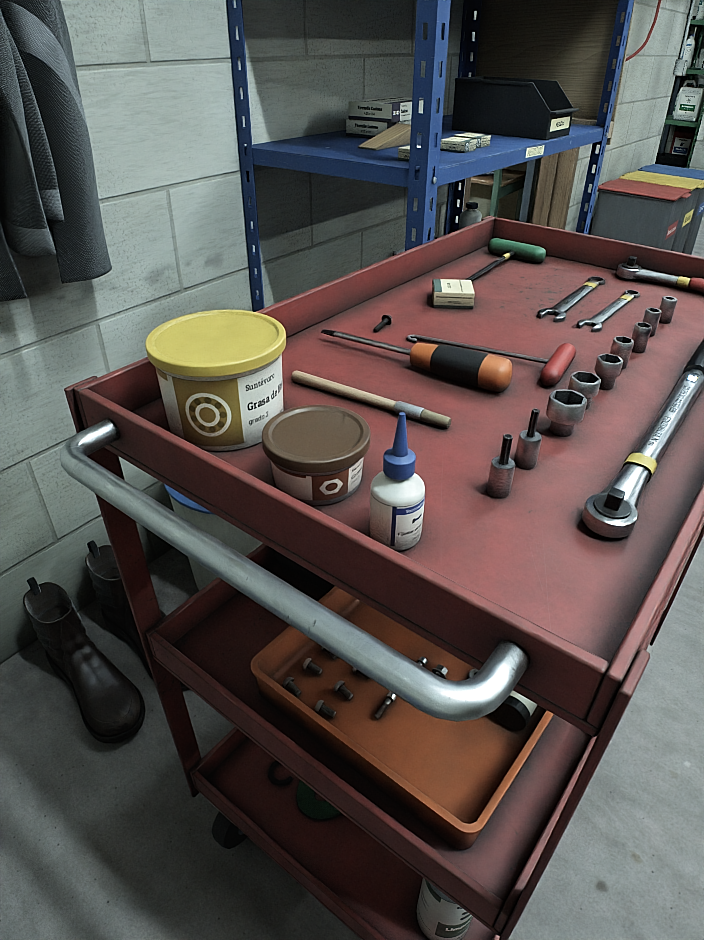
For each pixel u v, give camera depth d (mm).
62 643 1103
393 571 334
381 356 625
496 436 504
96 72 939
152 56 1000
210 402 455
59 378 1091
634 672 272
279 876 906
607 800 998
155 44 996
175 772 1038
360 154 1120
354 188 1533
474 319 707
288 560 762
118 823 966
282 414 449
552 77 1615
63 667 1139
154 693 1165
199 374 437
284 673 665
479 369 553
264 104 1219
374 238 1675
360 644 299
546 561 386
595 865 916
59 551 1229
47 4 754
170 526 370
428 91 919
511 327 689
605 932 842
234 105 1164
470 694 276
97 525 1284
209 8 1045
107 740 1064
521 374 595
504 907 450
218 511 428
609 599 360
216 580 726
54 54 775
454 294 723
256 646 698
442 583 316
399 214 1725
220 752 876
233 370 439
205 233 1227
